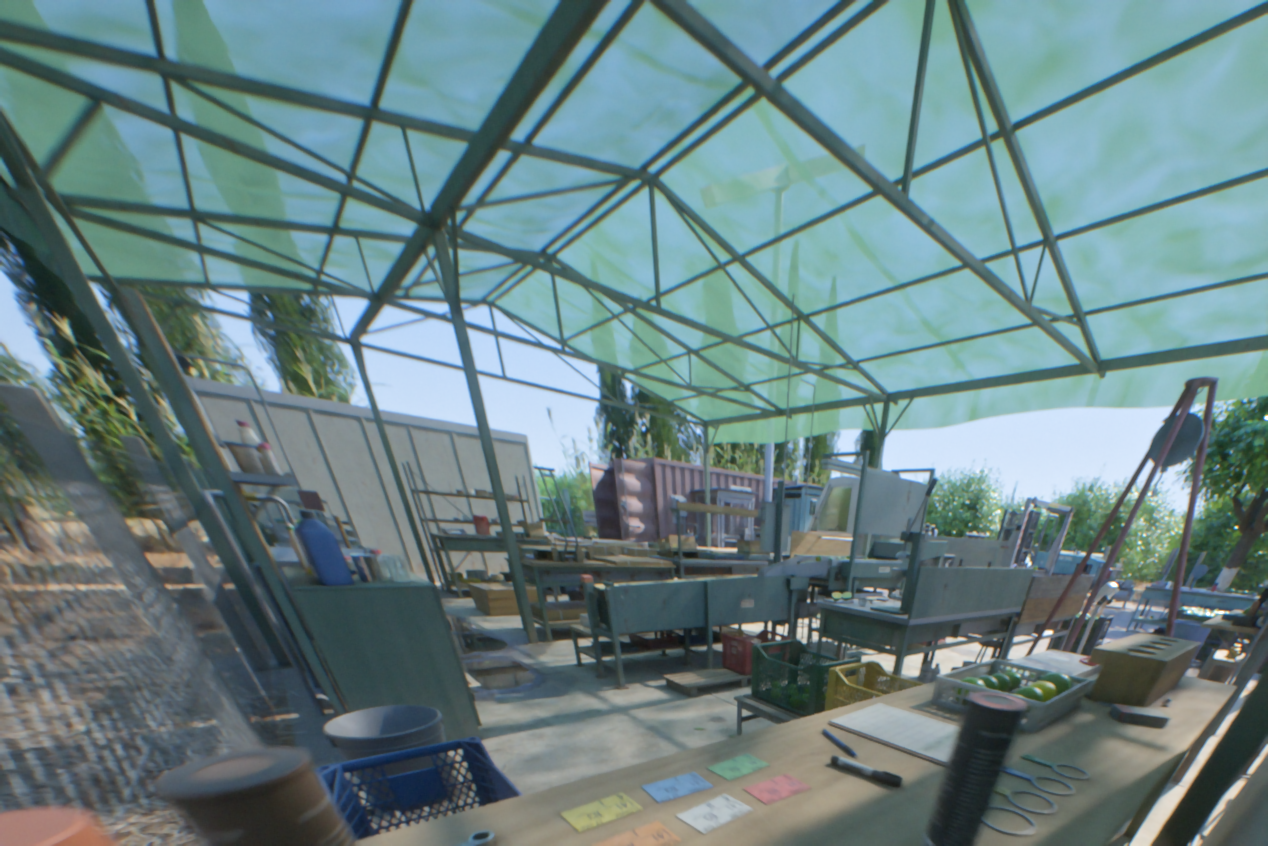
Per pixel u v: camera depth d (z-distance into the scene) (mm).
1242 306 3936
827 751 871
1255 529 11566
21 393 1468
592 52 2742
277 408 6359
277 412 6374
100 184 3418
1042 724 1057
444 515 7993
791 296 5104
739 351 6482
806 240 4299
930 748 902
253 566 2688
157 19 2262
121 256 4378
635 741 2940
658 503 11482
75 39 2302
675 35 2649
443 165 3576
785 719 2471
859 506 4286
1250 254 3470
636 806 657
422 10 2393
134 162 3225
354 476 7104
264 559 1942
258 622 3548
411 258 3745
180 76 2509
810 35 2746
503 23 2481
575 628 4074
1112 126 2884
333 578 2111
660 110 3232
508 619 5954
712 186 3946
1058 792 786
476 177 2763
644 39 2673
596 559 5444
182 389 1646
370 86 2831
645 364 7536
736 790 719
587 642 5154
